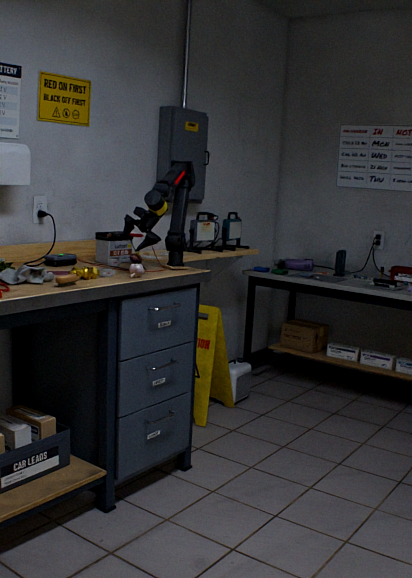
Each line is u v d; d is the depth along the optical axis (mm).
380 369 3500
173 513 2285
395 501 2432
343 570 1948
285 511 2338
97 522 2184
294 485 2558
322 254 4003
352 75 3718
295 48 3928
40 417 2194
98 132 2735
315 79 3874
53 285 1983
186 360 2503
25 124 2402
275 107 3950
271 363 4336
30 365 2501
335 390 3849
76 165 2662
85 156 2696
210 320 3220
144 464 2378
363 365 3569
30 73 2375
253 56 3653
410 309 3074
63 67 2506
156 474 2602
